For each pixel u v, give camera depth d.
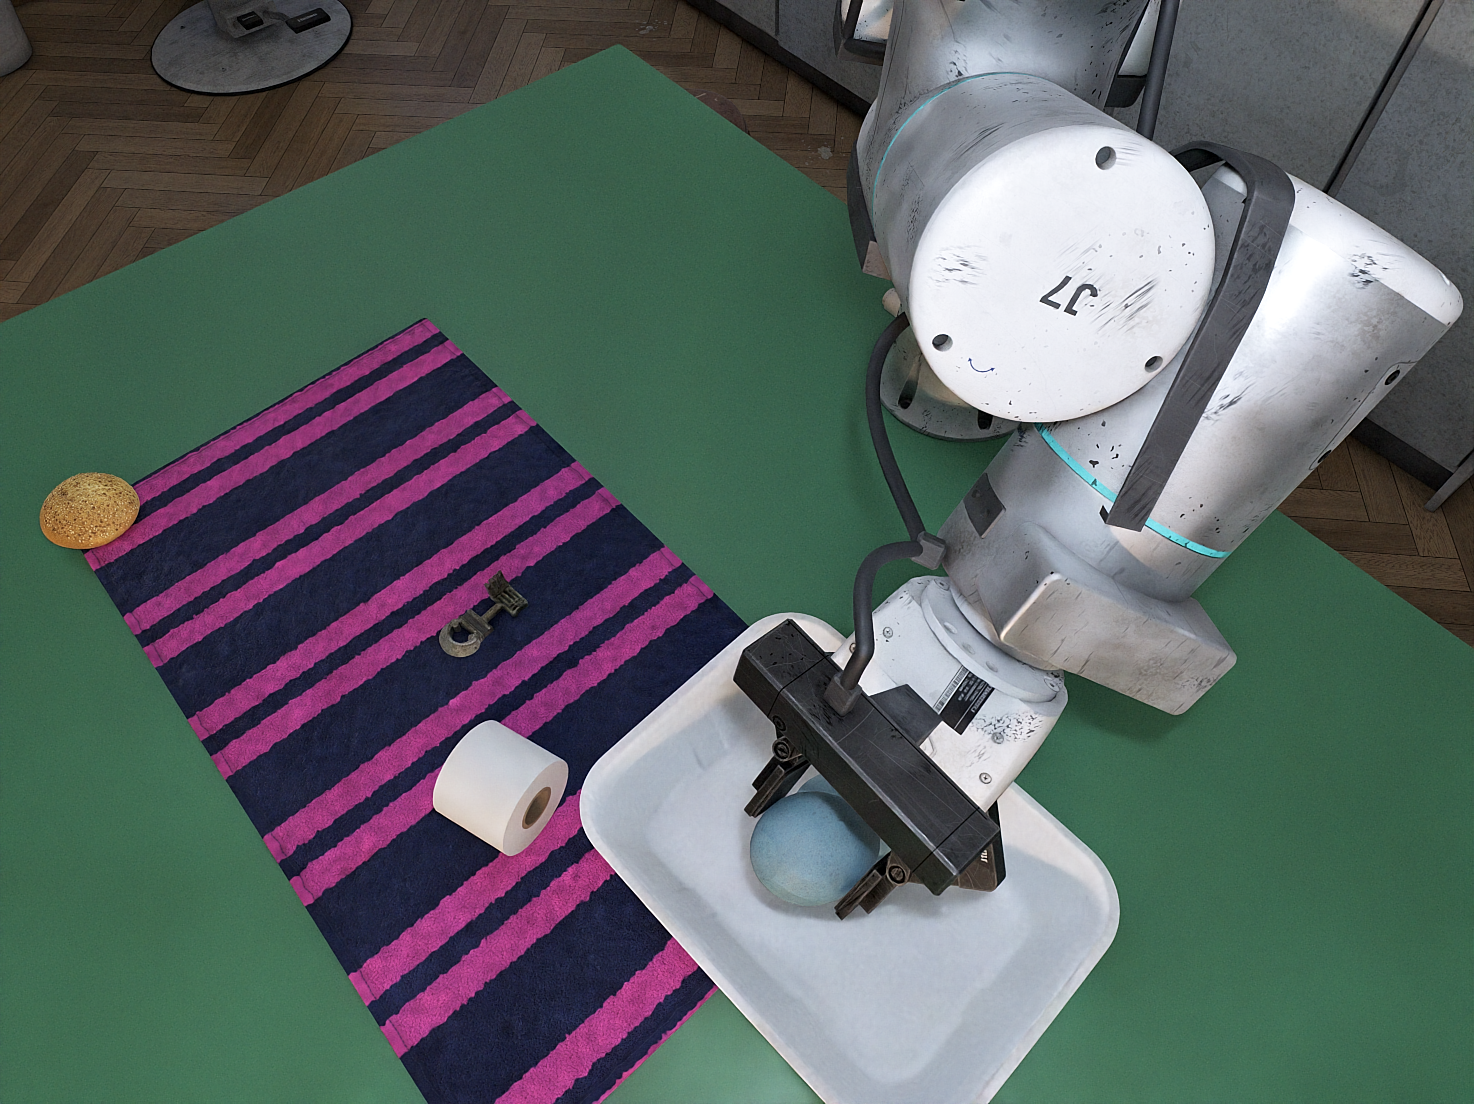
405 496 0.872
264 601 0.816
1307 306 0.336
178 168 2.580
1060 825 0.642
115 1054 0.637
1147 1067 0.619
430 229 1.075
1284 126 1.708
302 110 2.709
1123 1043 0.627
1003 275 0.329
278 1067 0.630
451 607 0.809
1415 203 1.609
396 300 1.015
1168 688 0.401
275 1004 0.651
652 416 0.922
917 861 0.402
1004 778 0.450
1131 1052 0.624
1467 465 1.796
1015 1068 0.569
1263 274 0.333
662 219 1.076
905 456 0.889
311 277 1.037
